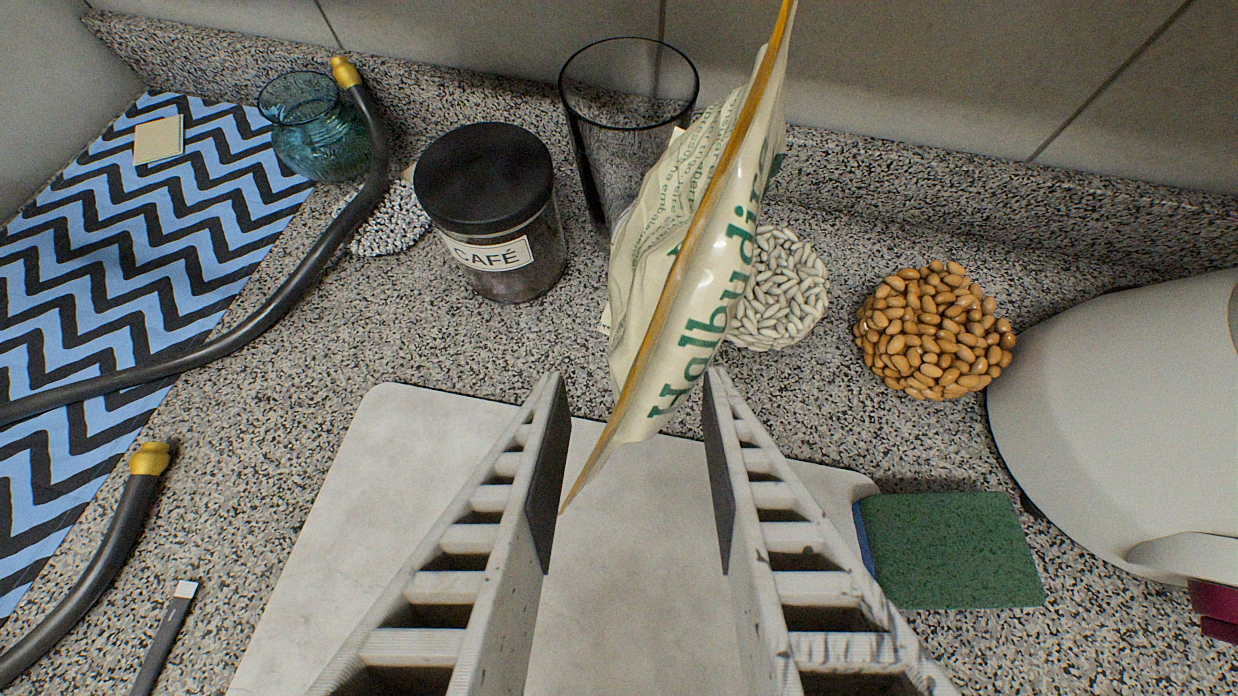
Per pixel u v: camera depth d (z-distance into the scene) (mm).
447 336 374
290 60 427
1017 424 306
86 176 451
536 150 315
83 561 305
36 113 436
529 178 304
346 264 406
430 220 426
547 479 98
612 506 306
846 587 67
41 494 322
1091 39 283
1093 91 308
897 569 270
